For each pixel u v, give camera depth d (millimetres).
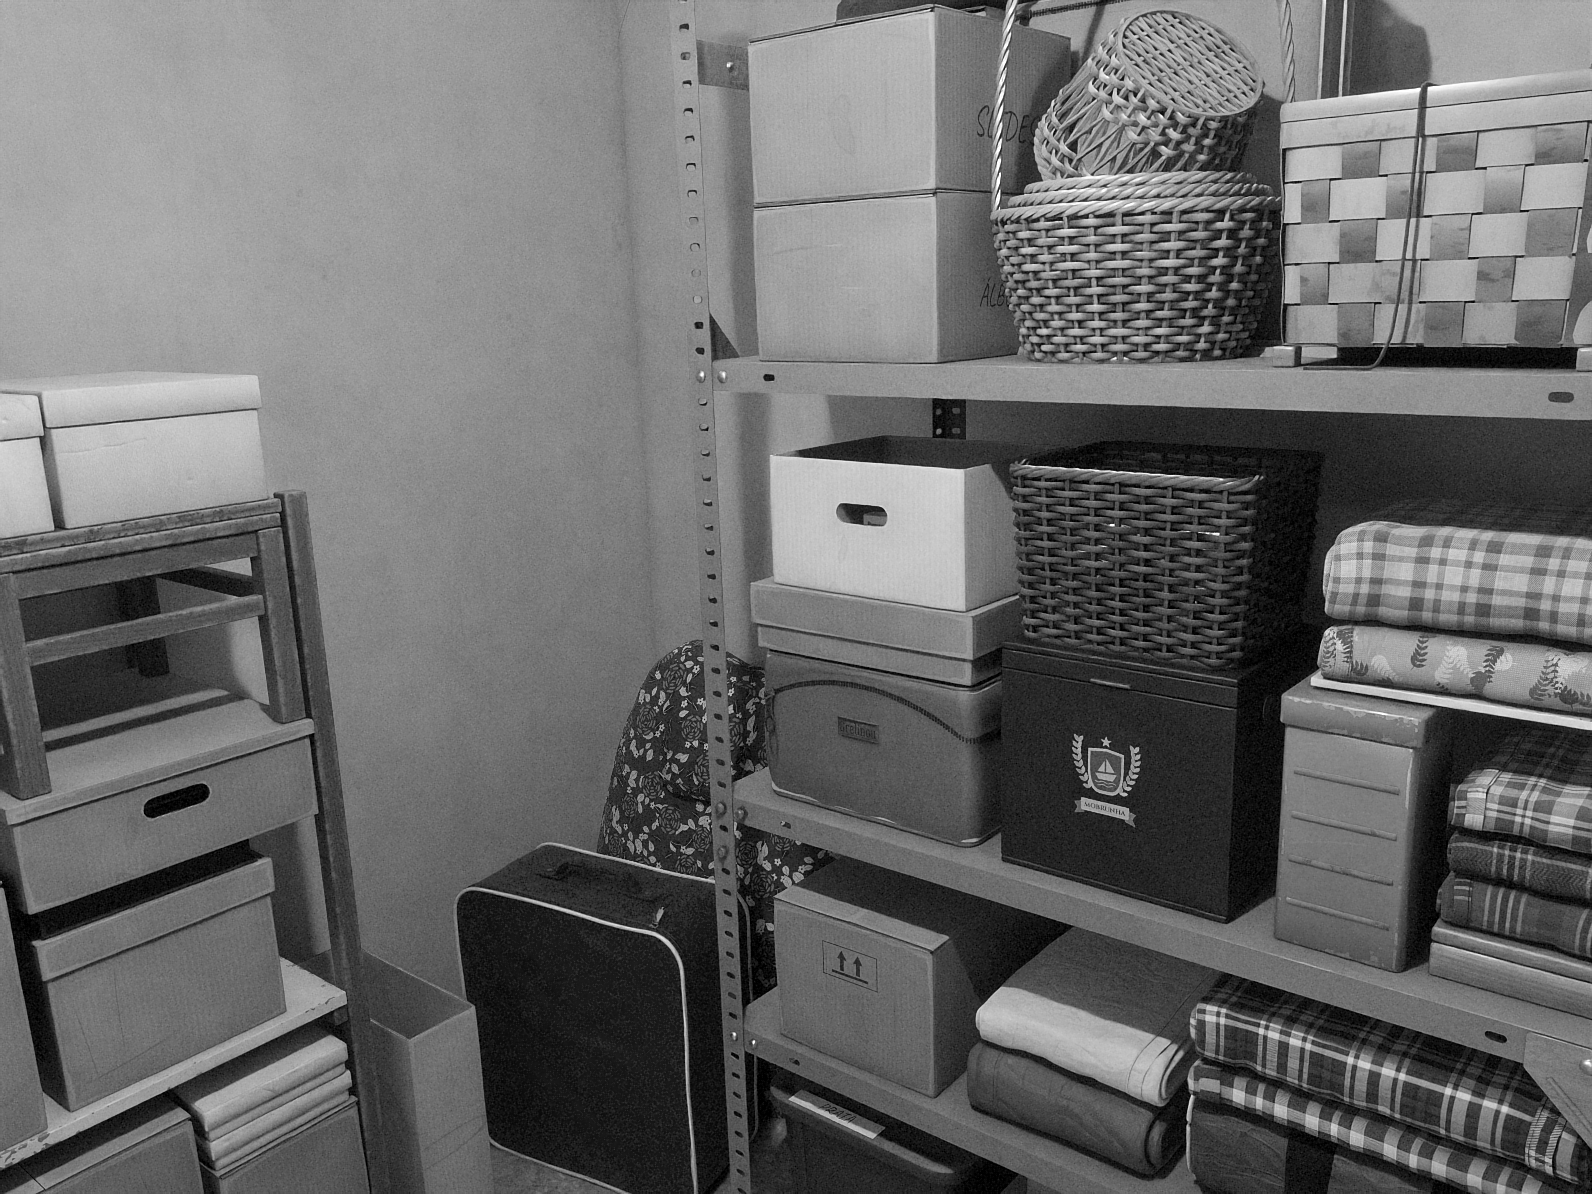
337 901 1762
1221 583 1347
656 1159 2151
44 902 1462
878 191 1490
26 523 1415
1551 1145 1234
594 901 2159
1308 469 1440
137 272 1994
